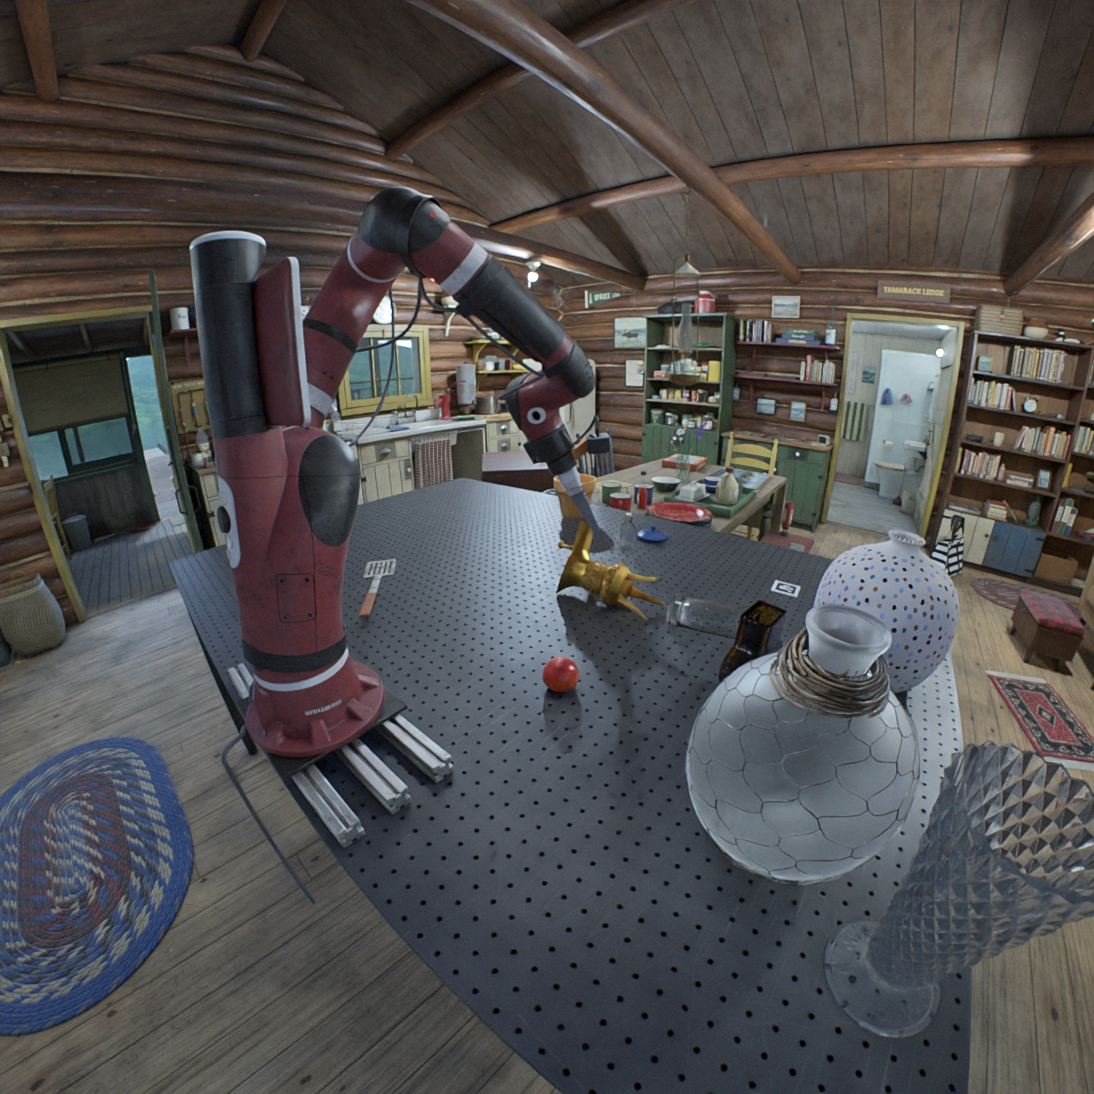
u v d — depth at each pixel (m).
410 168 3.275
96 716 1.547
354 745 0.533
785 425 4.035
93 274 1.891
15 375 2.935
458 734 0.600
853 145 1.987
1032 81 1.109
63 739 1.379
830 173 2.283
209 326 0.362
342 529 0.496
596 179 3.144
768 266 3.577
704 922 0.341
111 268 1.971
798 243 3.122
